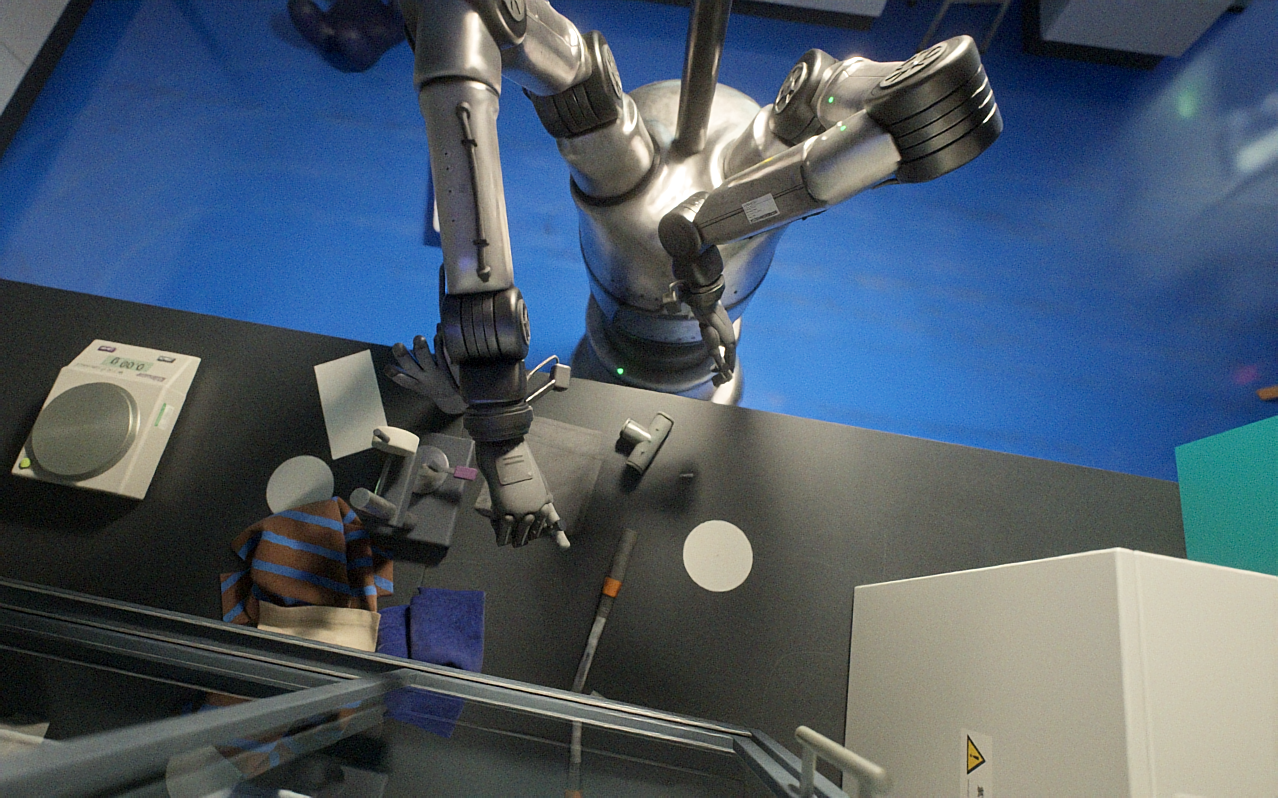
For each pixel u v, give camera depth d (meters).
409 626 0.967
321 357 1.111
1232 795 0.416
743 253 0.994
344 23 2.196
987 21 2.477
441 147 0.519
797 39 2.449
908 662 0.760
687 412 1.080
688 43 0.826
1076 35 2.265
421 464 0.978
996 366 2.025
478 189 0.518
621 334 1.430
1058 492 1.036
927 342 2.051
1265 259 2.146
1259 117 2.331
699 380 1.481
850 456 1.055
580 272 2.132
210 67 2.407
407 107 2.348
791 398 1.991
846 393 1.997
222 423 1.074
